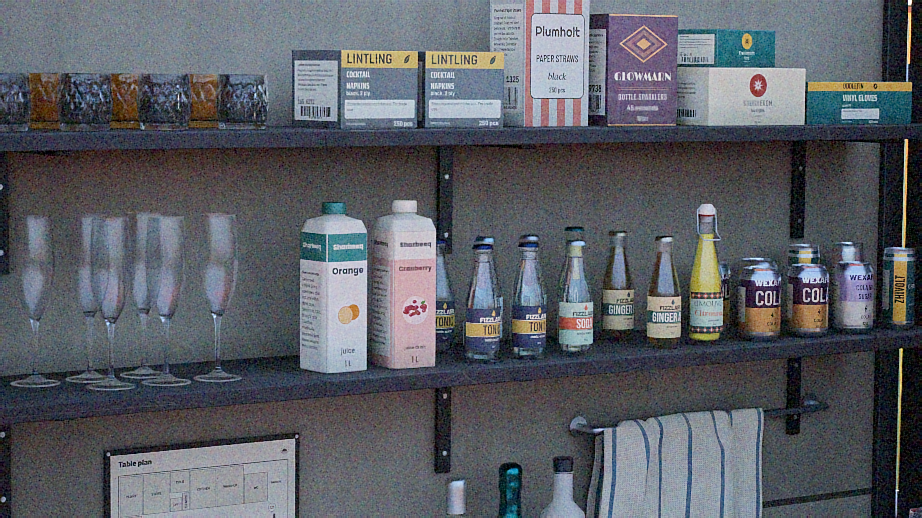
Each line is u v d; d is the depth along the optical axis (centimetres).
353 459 334.9
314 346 308.9
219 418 321.9
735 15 369.0
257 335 324.2
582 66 330.0
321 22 326.1
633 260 361.2
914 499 394.0
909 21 576.9
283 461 327.4
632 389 363.2
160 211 314.2
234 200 320.5
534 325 323.4
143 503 315.4
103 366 311.2
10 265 302.5
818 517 388.0
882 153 388.8
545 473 354.8
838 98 356.5
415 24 335.0
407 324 312.8
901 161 390.7
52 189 305.0
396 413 338.5
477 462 347.4
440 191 338.5
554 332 353.6
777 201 377.2
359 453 335.4
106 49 307.8
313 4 325.1
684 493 362.9
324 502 332.7
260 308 324.2
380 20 331.6
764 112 345.3
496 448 349.2
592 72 335.6
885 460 393.8
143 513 315.6
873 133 351.5
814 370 384.8
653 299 337.6
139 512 315.2
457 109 316.0
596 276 357.4
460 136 308.7
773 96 346.1
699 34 344.8
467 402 345.5
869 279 358.3
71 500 310.1
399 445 339.2
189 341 318.3
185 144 285.7
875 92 360.3
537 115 325.8
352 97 306.0
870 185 388.7
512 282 348.4
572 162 353.0
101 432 311.8
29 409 276.7
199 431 320.2
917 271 391.2
